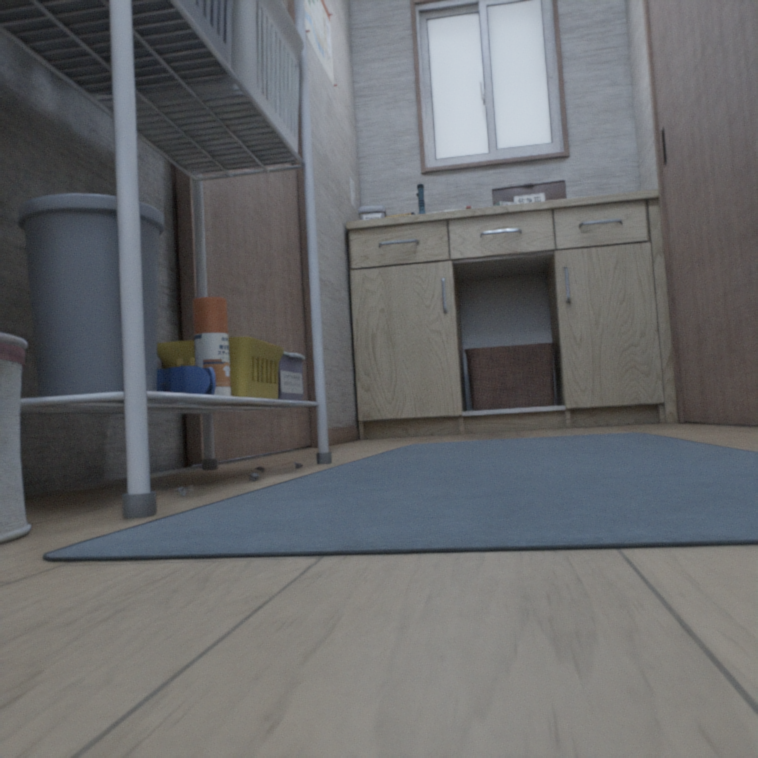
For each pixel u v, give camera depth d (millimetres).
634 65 2961
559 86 3078
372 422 2788
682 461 799
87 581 350
